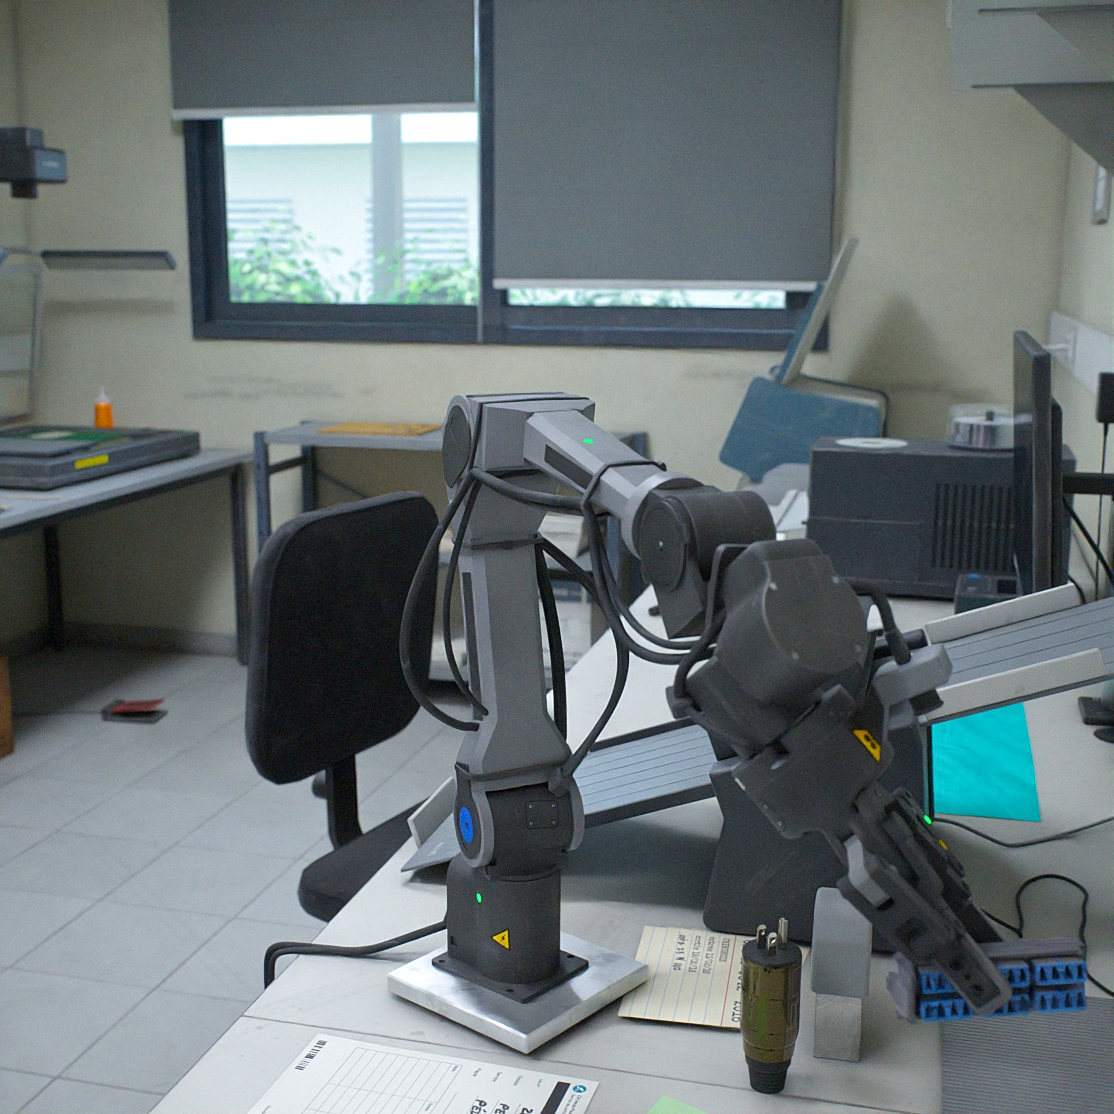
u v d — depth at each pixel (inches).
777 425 143.35
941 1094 38.50
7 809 137.08
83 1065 93.48
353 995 43.54
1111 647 46.36
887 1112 37.67
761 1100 38.18
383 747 155.26
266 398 182.08
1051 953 29.57
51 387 189.57
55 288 186.60
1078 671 43.87
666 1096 37.41
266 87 171.61
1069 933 47.85
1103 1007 42.79
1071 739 67.52
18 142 157.06
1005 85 87.90
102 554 192.51
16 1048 95.47
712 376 167.28
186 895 118.68
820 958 39.54
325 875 78.88
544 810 41.83
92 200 182.86
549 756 42.25
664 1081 39.04
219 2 171.10
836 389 153.40
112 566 192.48
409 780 145.40
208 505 187.09
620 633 33.52
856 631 28.12
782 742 29.18
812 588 28.18
